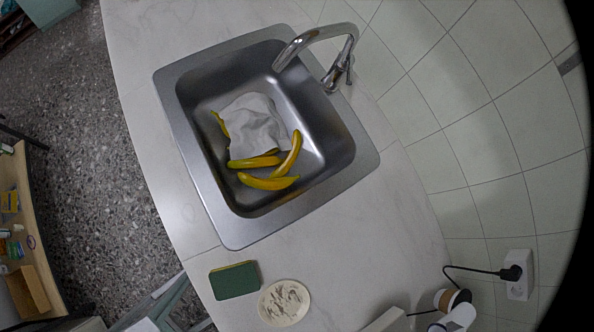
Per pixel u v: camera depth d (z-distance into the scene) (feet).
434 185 1.427
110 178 4.568
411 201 1.534
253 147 2.097
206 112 2.388
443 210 1.370
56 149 4.780
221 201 1.574
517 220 0.642
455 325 0.577
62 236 4.119
